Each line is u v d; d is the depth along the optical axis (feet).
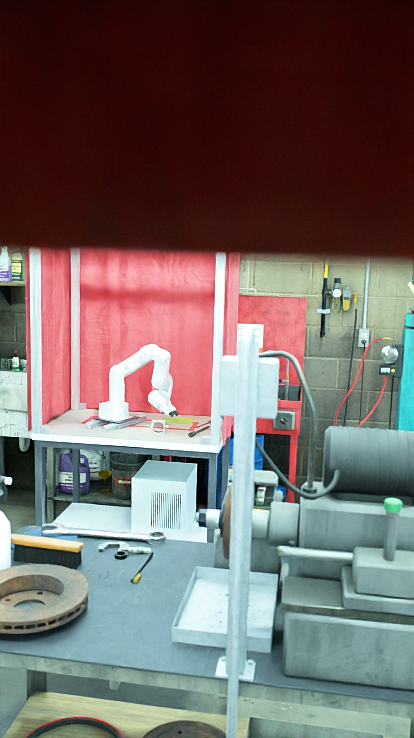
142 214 0.678
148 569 6.192
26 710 6.912
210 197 0.665
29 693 7.140
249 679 4.565
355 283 13.737
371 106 0.629
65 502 14.890
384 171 0.635
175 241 0.677
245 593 4.504
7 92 0.682
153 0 0.646
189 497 11.409
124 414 11.372
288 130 0.644
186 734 6.235
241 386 4.195
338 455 4.938
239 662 4.587
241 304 13.961
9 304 14.859
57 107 0.676
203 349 12.217
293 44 0.632
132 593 5.733
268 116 0.645
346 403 13.585
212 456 10.406
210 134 0.656
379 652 4.484
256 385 4.343
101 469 14.356
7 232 0.704
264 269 13.989
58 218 0.693
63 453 13.460
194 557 6.475
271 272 13.975
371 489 4.978
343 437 5.009
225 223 0.666
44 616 5.005
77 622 5.246
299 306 13.777
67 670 4.869
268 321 13.912
